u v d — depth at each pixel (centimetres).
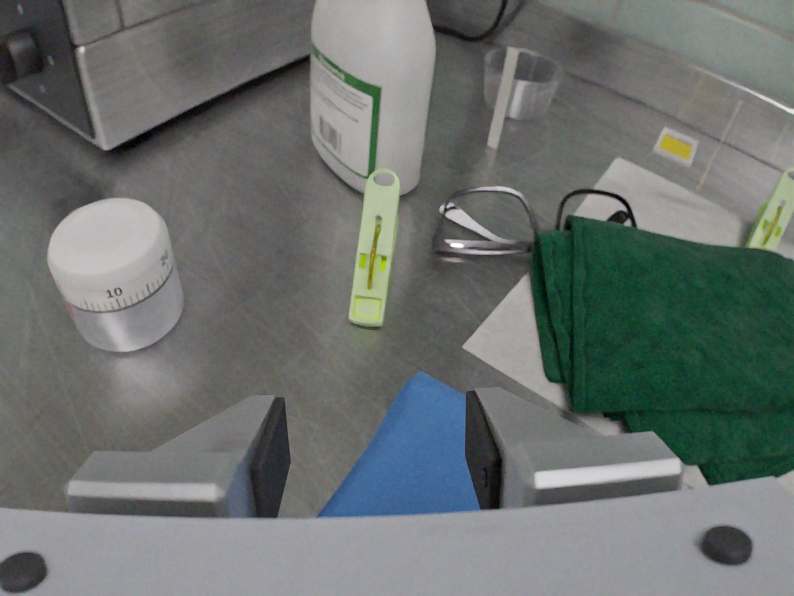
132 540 6.4
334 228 36.8
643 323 29.2
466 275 35.0
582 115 51.3
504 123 48.5
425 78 33.3
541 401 29.2
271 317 31.2
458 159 43.7
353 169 38.1
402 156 36.6
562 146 46.9
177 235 34.9
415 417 26.4
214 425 10.7
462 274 35.0
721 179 46.7
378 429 26.4
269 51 46.9
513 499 8.6
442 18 62.6
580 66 56.4
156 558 6.1
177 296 29.4
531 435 10.0
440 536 6.6
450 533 6.7
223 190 38.4
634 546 6.2
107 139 37.8
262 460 9.9
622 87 55.0
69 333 28.9
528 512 7.0
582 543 6.3
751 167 49.1
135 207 27.3
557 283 32.2
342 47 33.2
